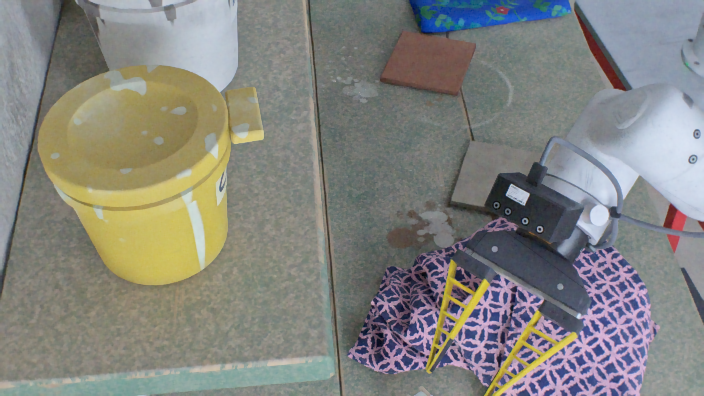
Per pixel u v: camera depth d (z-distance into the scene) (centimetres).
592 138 83.3
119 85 53.7
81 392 52.4
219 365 51.8
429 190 115.3
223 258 57.0
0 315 54.6
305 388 96.7
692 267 218.8
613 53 141.3
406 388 96.2
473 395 95.4
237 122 51.4
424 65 130.3
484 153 117.9
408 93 127.9
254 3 75.1
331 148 121.1
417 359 96.9
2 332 53.8
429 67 130.0
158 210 49.5
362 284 105.7
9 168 60.3
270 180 61.4
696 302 181.2
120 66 64.1
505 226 105.4
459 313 95.7
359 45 135.6
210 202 52.7
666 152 76.2
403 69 129.9
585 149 83.7
